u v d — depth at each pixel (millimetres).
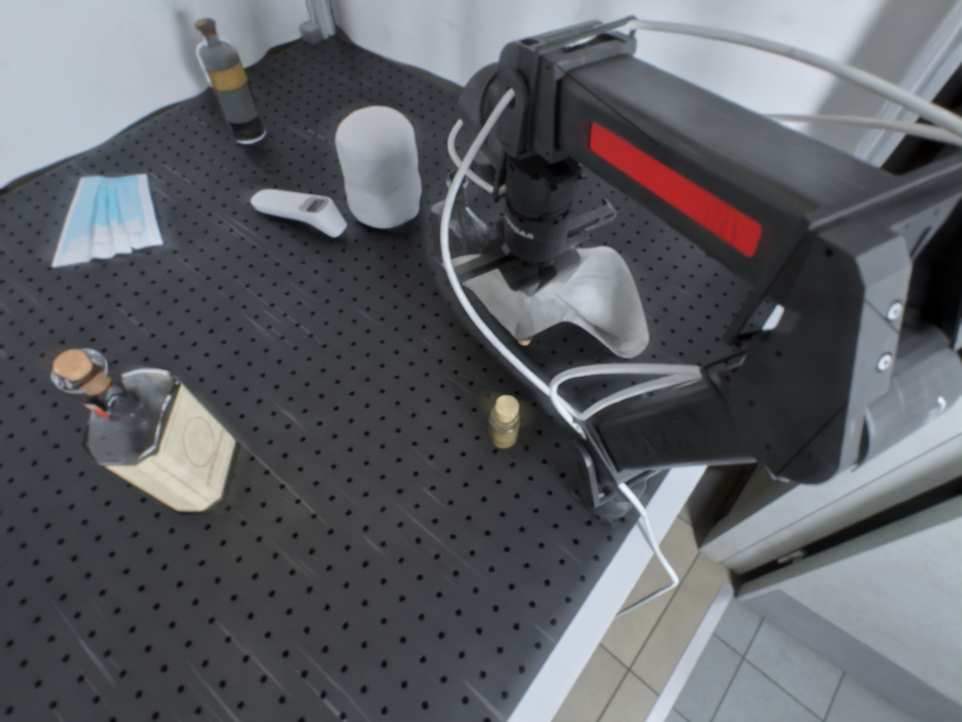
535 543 548
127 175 827
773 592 1203
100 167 835
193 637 496
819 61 243
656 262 758
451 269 428
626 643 1300
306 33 1021
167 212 787
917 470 794
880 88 226
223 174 834
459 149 880
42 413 612
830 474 220
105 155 851
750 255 234
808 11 565
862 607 1030
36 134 801
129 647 491
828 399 206
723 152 231
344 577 527
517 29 806
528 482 583
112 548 536
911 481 815
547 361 666
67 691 472
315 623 505
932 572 838
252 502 564
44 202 792
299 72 986
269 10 984
